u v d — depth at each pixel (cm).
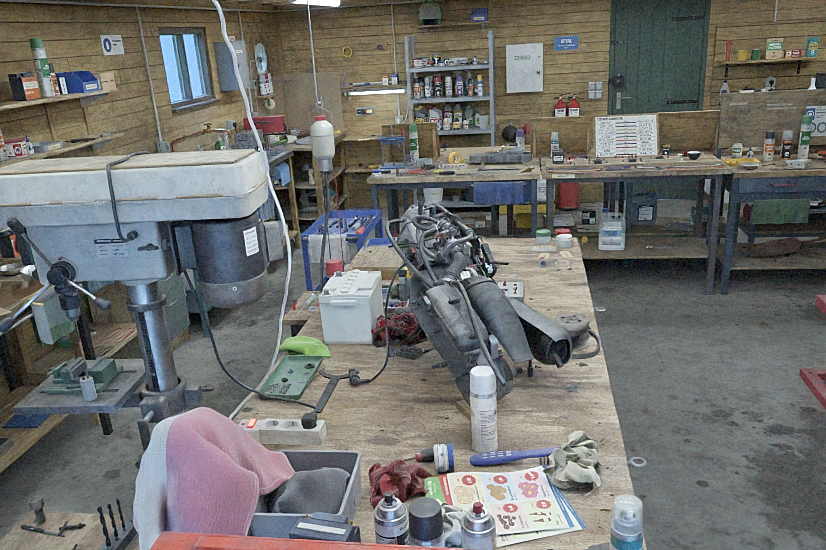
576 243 329.6
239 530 130.8
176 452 123.7
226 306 159.7
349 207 787.9
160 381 171.9
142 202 149.3
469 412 187.2
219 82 602.1
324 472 146.4
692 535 262.9
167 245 158.9
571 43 698.8
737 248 512.3
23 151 347.1
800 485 286.5
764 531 262.6
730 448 313.5
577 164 484.2
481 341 172.4
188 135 544.5
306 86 753.0
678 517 272.7
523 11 695.8
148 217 151.3
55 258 160.4
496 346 179.9
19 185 150.8
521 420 185.8
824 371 365.9
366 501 157.6
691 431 328.1
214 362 430.3
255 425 184.0
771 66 674.3
